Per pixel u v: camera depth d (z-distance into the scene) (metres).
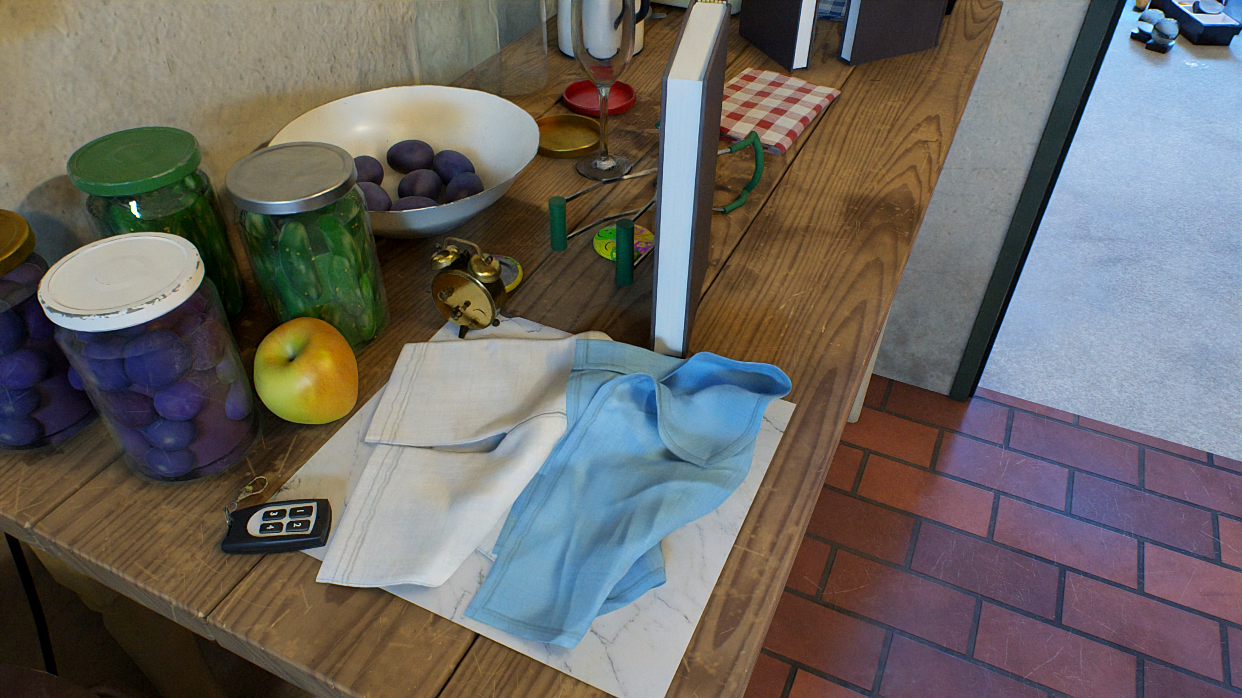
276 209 0.548
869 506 1.624
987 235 1.603
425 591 0.487
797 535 0.523
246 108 0.801
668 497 0.504
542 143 0.907
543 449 0.530
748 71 1.035
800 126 0.923
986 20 1.205
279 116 0.841
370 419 0.592
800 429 0.590
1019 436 1.767
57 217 0.664
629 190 0.836
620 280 0.700
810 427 0.591
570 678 0.449
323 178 0.568
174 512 0.531
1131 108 2.978
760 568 0.503
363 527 0.517
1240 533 1.582
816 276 0.728
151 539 0.515
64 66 0.636
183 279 0.479
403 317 0.682
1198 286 2.175
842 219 0.798
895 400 1.847
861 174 0.864
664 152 0.535
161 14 0.695
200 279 0.493
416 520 0.512
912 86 1.030
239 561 0.504
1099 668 1.375
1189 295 2.145
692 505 0.505
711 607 0.482
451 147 0.859
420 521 0.510
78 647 0.803
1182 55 3.350
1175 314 2.085
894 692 1.341
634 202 0.819
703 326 0.675
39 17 0.610
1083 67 1.357
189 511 0.532
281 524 0.507
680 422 0.581
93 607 0.699
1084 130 2.845
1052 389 1.877
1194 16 3.433
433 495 0.527
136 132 0.617
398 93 0.857
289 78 0.839
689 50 0.537
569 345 0.644
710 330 0.672
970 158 1.531
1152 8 3.713
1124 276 2.206
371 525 0.518
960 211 1.598
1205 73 3.216
